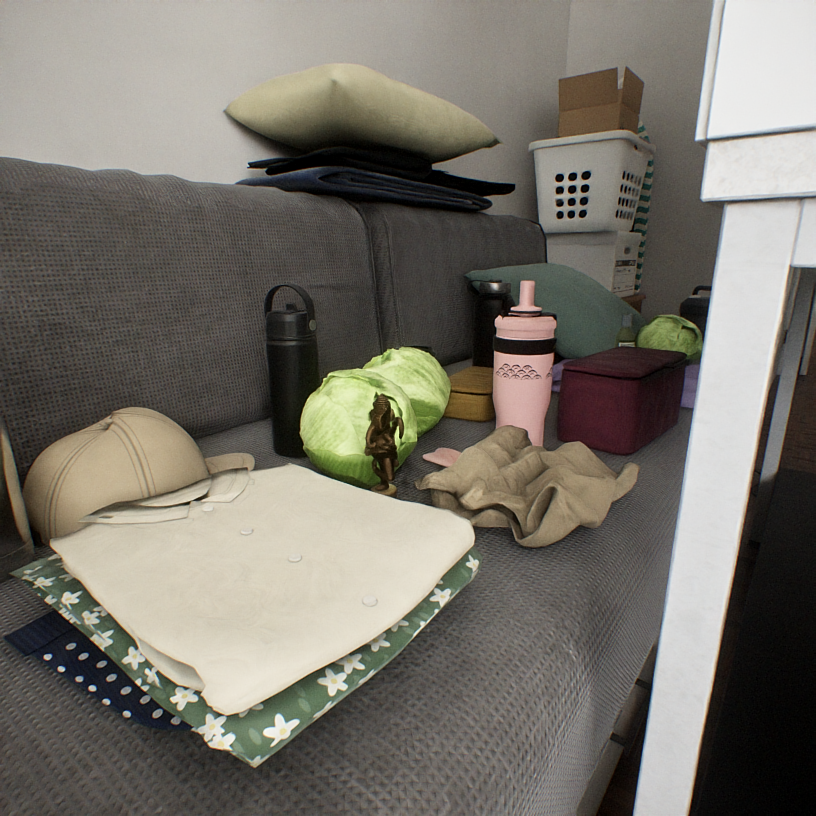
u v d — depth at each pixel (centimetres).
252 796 29.5
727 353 29.0
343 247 108.7
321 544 42.3
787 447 217.0
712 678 34.4
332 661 30.6
